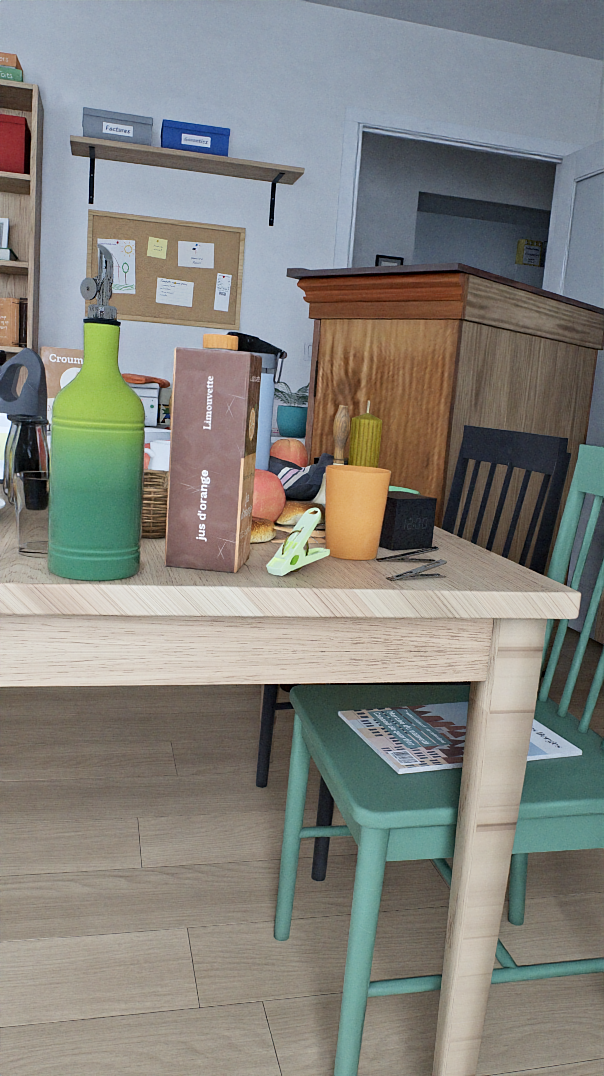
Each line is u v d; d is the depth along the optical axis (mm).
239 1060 1154
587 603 3464
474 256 7181
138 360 3475
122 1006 1237
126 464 725
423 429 2189
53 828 1710
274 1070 1141
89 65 3218
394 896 1568
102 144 3084
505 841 906
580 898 1604
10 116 2933
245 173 3352
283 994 1289
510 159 5007
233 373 771
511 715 873
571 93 3692
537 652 866
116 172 3316
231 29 3313
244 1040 1190
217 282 3477
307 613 772
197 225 3411
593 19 3310
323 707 1270
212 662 801
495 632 861
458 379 2135
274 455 1761
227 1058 1155
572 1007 1306
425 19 3435
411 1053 1189
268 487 1041
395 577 832
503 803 894
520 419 2419
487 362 2227
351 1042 1018
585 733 1245
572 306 2515
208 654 799
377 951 1407
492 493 2372
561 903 1584
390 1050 1192
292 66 3395
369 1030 1228
